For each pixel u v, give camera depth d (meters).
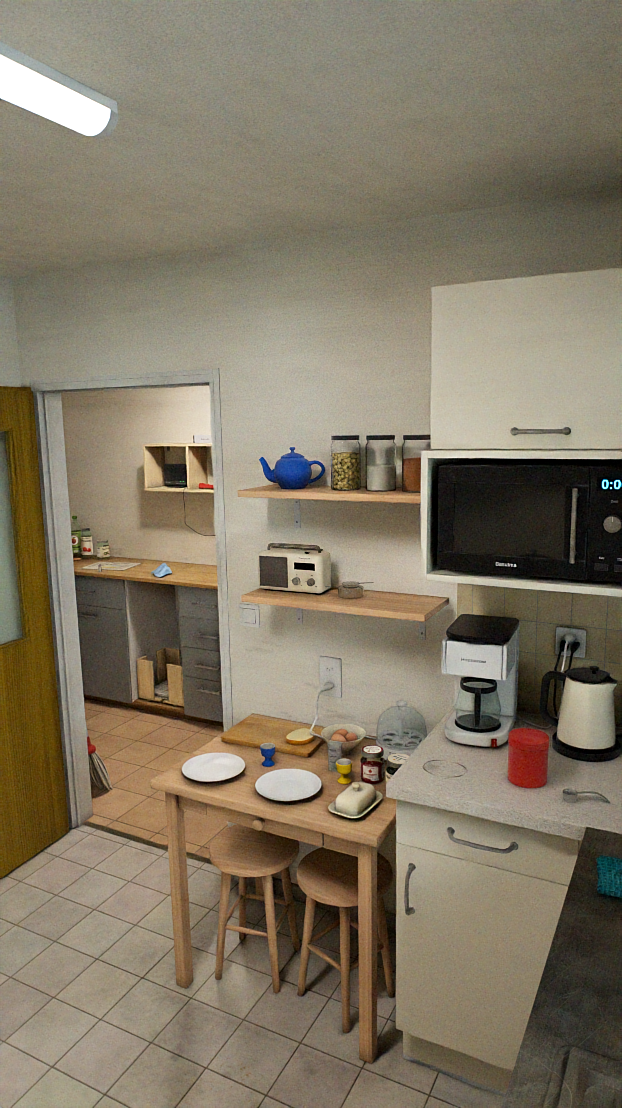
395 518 2.462
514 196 2.068
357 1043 2.224
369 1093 2.055
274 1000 2.398
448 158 1.754
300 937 2.692
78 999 2.415
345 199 2.070
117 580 4.695
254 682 2.835
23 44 1.182
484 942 1.914
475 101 1.436
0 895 2.965
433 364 1.984
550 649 2.286
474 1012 1.961
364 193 2.018
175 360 2.763
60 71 1.277
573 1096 1.018
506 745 2.131
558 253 2.102
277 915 2.816
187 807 2.331
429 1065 2.130
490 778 1.938
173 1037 2.258
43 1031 2.287
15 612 3.199
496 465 1.920
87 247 2.569
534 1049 1.100
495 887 1.874
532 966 1.862
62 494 3.263
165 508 5.068
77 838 3.367
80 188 1.922
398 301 2.338
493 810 1.800
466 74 1.321
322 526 2.592
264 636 2.780
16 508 3.032
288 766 2.404
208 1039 2.249
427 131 1.585
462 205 2.149
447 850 1.920
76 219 2.213
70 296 2.944
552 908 1.813
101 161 1.726
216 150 1.673
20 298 3.068
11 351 3.092
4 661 3.016
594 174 1.887
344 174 1.857
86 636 4.902
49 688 3.249
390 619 2.530
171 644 5.138
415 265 2.295
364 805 2.111
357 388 2.449
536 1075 1.056
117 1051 2.210
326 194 2.021
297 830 2.144
